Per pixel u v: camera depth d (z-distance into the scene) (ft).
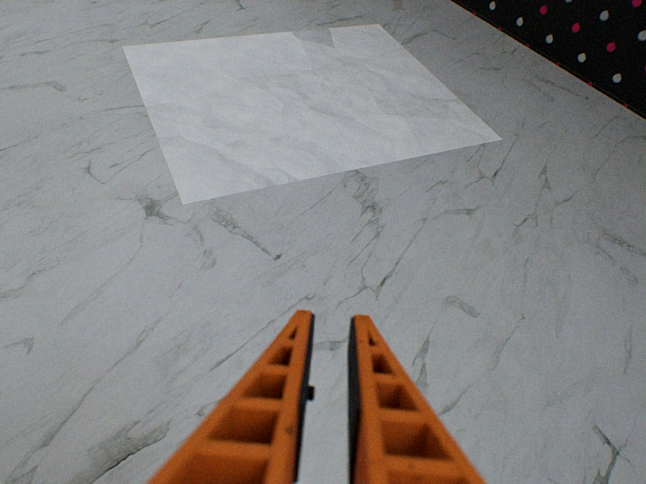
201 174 1.397
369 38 2.100
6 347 0.986
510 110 1.837
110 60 1.747
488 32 2.290
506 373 1.080
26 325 1.023
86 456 0.868
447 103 1.816
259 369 0.321
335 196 1.403
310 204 1.368
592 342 1.163
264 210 1.331
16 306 1.050
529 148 1.682
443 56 2.070
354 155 1.539
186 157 1.439
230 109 1.628
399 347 1.093
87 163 1.375
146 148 1.447
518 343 1.137
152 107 1.585
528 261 1.319
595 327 1.195
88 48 1.784
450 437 0.262
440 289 1.218
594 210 1.497
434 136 1.662
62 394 0.936
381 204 1.403
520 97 1.912
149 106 1.587
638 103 1.913
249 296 1.137
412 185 1.476
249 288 1.153
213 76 1.753
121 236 1.213
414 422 0.276
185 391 0.968
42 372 0.960
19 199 1.255
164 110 1.582
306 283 1.182
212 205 1.321
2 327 1.014
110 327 1.043
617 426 1.025
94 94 1.598
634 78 1.895
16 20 1.859
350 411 0.336
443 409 1.006
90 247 1.179
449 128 1.705
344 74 1.870
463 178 1.527
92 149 1.416
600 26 1.937
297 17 2.158
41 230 1.196
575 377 1.093
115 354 1.003
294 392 0.296
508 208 1.456
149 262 1.169
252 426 0.282
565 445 0.985
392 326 1.128
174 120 1.552
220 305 1.112
